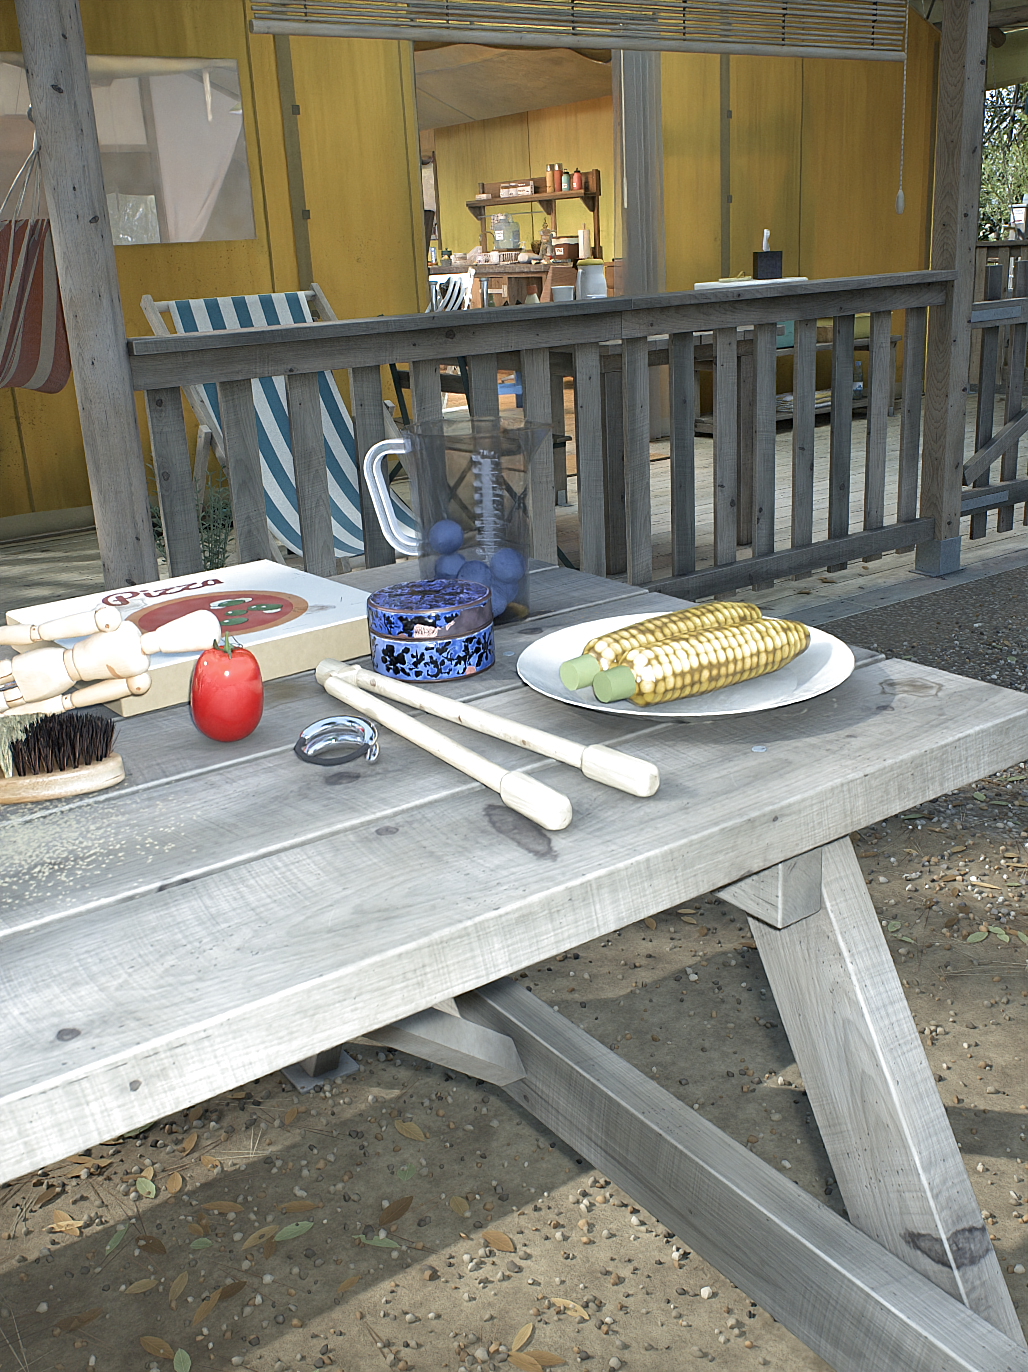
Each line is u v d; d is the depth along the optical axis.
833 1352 0.908
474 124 11.732
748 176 7.182
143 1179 1.604
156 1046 0.577
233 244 5.634
